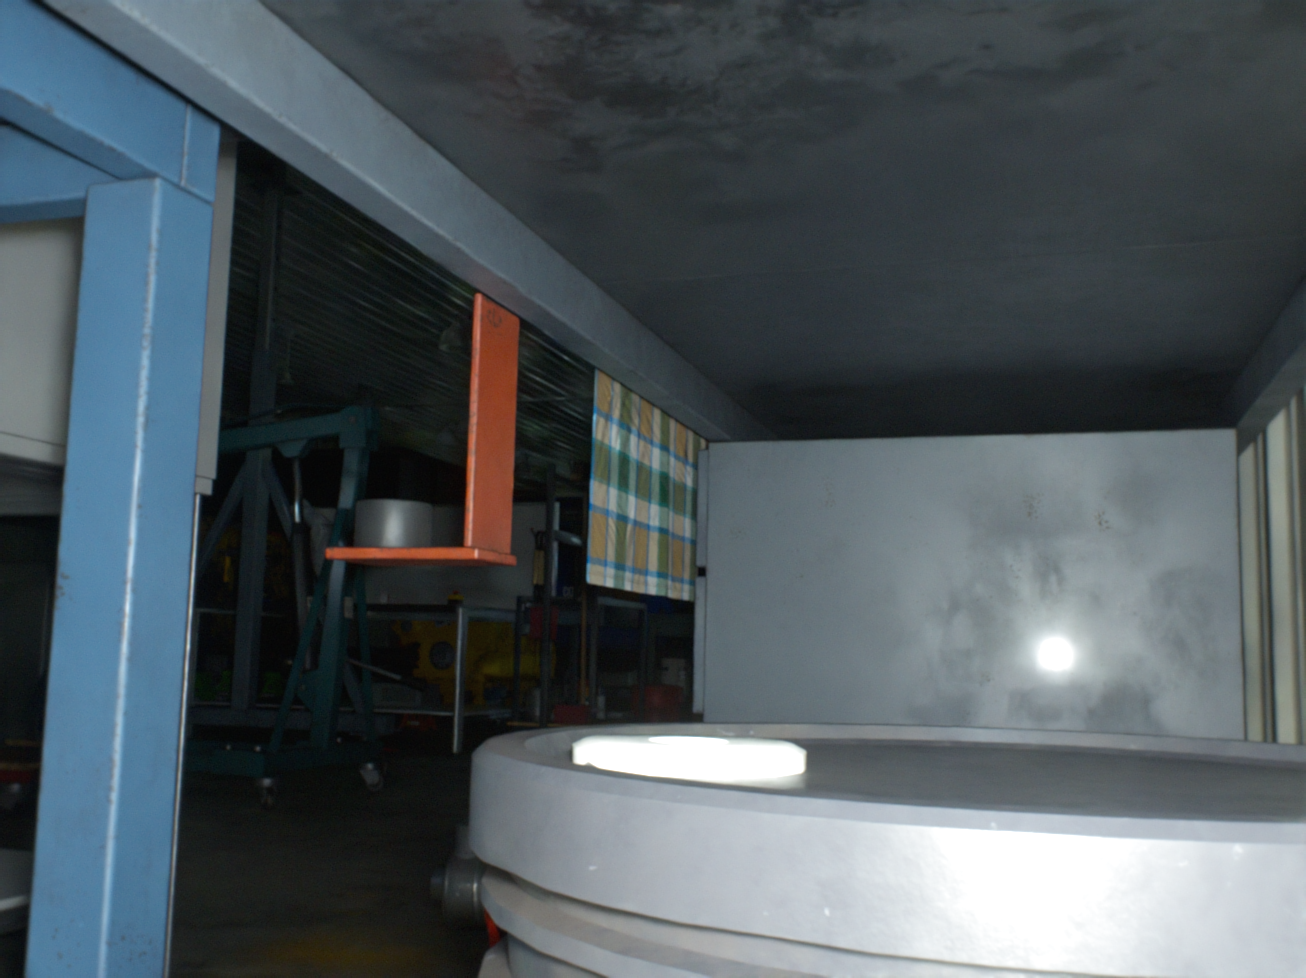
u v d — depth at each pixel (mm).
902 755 429
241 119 614
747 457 1486
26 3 597
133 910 660
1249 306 1067
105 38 534
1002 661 1374
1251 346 1199
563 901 290
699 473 1520
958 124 720
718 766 336
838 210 863
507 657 9731
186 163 709
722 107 705
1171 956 211
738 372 1363
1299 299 997
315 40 639
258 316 6033
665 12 603
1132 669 1334
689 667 9128
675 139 751
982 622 1385
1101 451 1370
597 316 1045
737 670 1459
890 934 223
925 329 1167
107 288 688
